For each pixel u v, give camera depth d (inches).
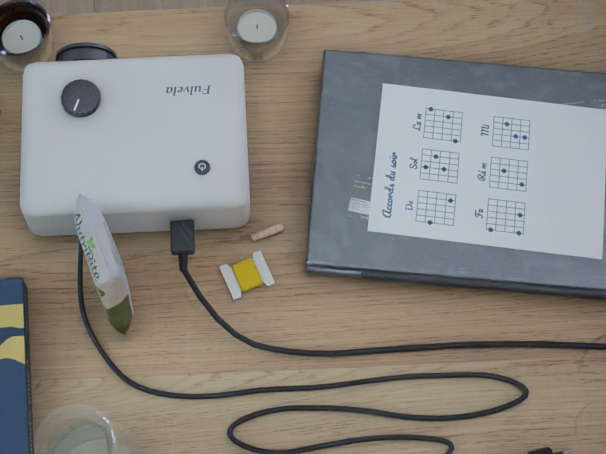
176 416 45.57
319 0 70.71
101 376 46.16
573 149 47.82
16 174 49.04
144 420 45.55
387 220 47.01
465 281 46.22
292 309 46.87
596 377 45.66
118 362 46.33
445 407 45.43
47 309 47.10
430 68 49.20
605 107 48.44
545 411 45.28
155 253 47.77
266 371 46.07
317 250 46.70
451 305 46.77
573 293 45.99
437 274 46.28
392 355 46.16
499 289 46.21
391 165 47.77
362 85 49.01
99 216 41.59
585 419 45.14
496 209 47.05
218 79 46.83
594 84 48.79
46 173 45.68
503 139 48.03
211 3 70.81
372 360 46.11
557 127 48.16
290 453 44.84
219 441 45.22
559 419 45.16
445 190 47.37
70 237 48.08
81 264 46.71
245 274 47.06
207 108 46.43
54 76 47.05
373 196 47.35
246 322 46.74
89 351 46.50
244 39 49.88
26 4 71.10
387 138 48.17
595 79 48.87
